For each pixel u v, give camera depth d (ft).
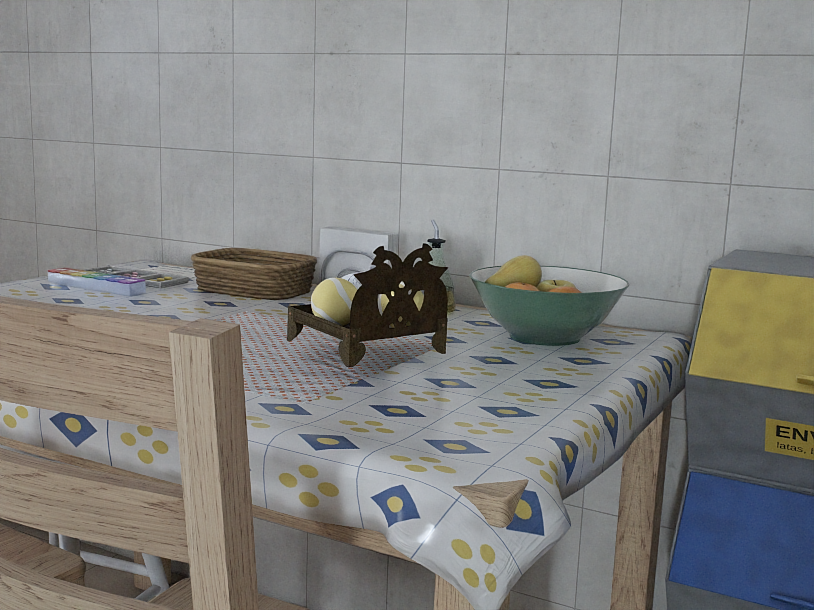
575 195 5.394
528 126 5.462
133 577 7.340
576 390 3.995
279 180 6.354
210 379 2.082
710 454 4.453
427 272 4.165
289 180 6.316
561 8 5.261
